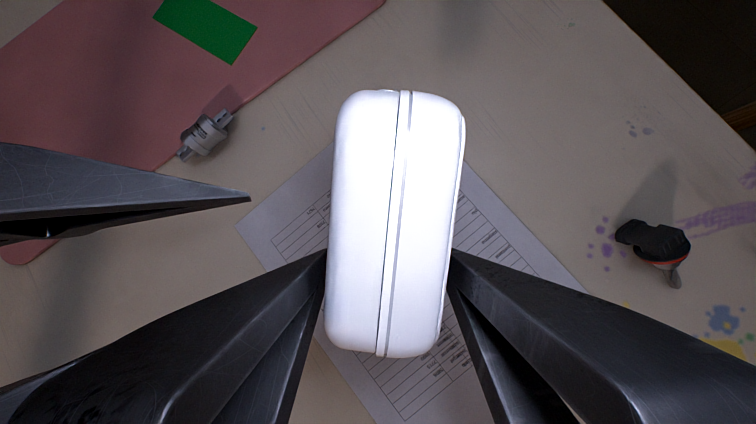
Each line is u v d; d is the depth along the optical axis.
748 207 0.237
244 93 0.303
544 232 0.255
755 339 0.226
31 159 0.077
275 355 0.078
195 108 0.308
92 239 0.309
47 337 0.301
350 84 0.295
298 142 0.294
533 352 0.053
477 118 0.275
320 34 0.301
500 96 0.275
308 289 0.087
